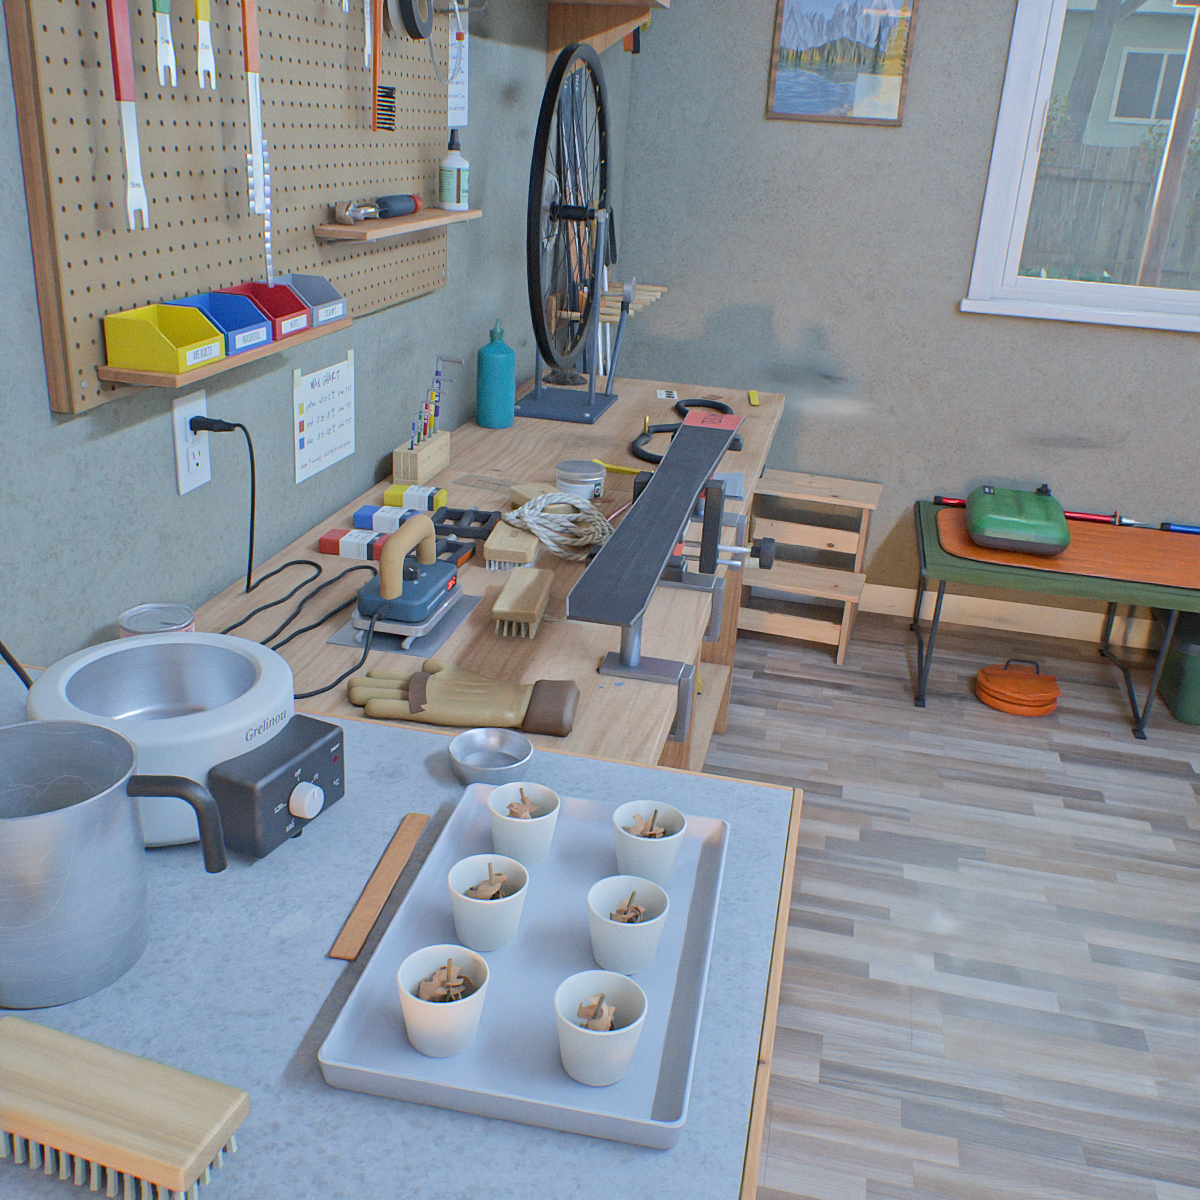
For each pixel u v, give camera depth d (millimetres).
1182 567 3326
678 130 3637
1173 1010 2247
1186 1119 1995
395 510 1797
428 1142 619
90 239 1157
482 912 739
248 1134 617
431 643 1414
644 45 3573
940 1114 1973
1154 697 3537
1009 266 3659
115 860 688
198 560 1492
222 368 1262
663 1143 618
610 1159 616
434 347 2232
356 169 1729
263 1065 661
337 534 1683
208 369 1234
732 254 3732
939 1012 2203
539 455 2229
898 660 3676
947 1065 2078
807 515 3979
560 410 2527
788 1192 1809
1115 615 3879
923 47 3418
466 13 2155
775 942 789
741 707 3314
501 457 2200
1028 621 3935
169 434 1389
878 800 2894
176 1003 702
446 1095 632
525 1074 663
